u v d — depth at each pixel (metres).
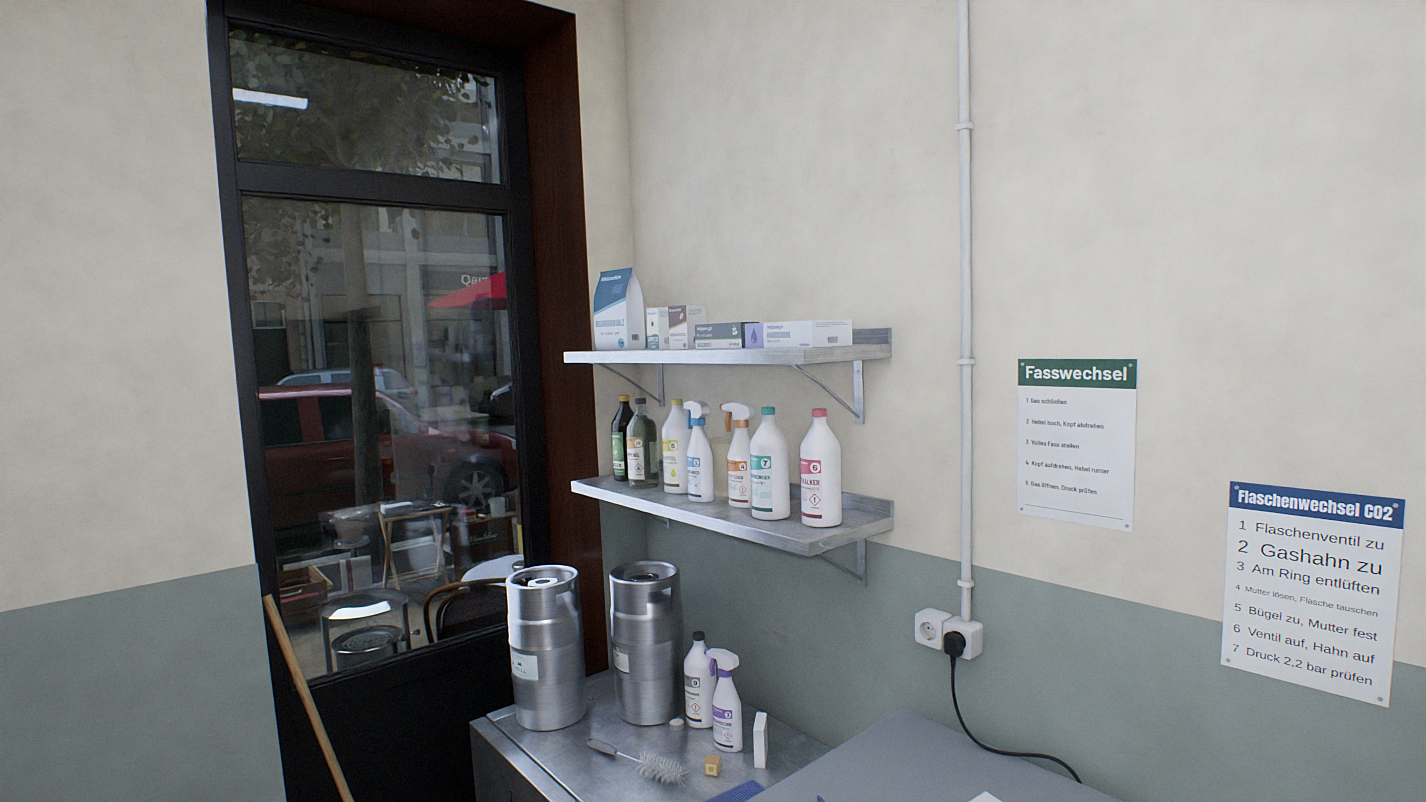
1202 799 1.180
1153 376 1.185
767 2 1.753
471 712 2.381
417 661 2.241
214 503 1.598
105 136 1.436
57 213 1.395
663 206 2.142
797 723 1.912
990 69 1.345
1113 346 1.228
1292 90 1.006
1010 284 1.358
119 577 1.492
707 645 2.179
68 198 1.405
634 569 2.077
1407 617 0.962
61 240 1.402
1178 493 1.172
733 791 1.634
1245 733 1.124
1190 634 1.175
